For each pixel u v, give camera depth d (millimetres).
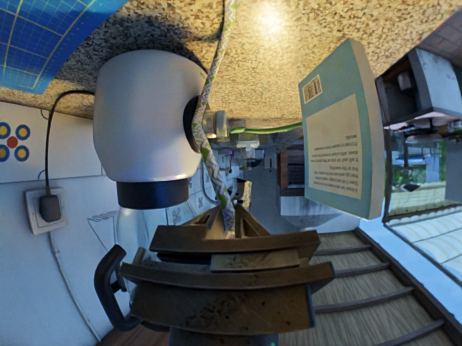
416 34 58
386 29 73
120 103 123
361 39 100
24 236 141
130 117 126
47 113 193
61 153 235
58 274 190
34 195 162
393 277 1197
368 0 54
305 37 120
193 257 75
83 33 80
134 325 119
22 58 62
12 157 129
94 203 326
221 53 138
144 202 158
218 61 146
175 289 56
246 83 235
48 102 170
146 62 124
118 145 129
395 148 2042
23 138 149
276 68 187
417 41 65
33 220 154
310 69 179
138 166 142
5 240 102
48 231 179
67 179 255
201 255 76
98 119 129
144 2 74
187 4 85
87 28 77
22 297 95
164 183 169
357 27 87
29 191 154
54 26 56
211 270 62
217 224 103
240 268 60
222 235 115
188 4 85
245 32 123
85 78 151
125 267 62
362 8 64
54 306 151
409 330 473
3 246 95
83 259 264
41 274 153
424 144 1825
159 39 122
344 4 68
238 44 142
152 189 161
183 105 152
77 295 216
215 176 108
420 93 682
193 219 103
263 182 3047
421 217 1662
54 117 210
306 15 91
